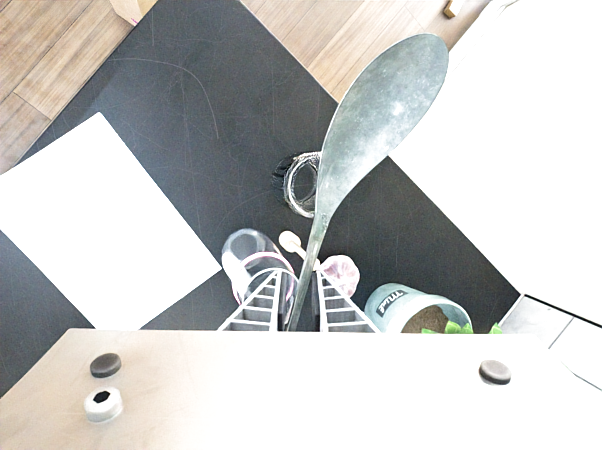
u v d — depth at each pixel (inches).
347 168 6.93
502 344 3.32
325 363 3.10
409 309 15.79
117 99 14.68
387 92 6.19
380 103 6.35
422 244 19.68
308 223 17.76
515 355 3.18
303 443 2.41
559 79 33.38
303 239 17.84
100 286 15.74
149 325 16.61
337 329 4.80
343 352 3.23
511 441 2.42
